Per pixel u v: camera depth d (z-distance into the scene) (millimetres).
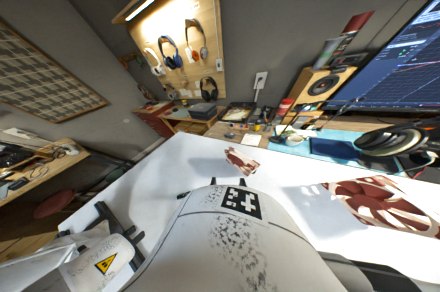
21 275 156
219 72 716
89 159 1178
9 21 613
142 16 611
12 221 736
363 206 213
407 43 276
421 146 270
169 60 753
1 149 643
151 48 762
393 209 173
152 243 255
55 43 752
